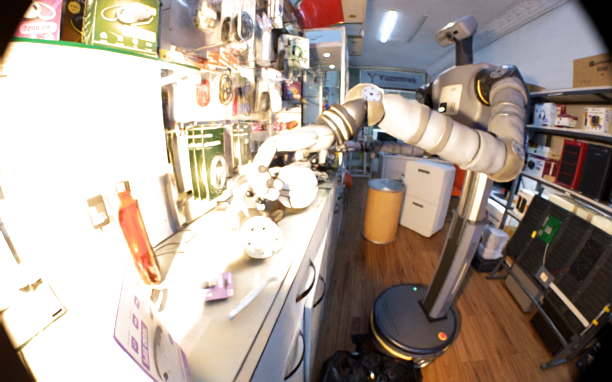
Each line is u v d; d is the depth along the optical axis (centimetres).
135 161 42.0
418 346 79.3
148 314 14.7
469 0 148.9
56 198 23.2
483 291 132.2
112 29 18.8
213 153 59.7
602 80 47.3
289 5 104.5
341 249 210.6
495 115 33.7
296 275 42.4
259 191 30.2
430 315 94.0
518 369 63.4
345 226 258.7
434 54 353.5
